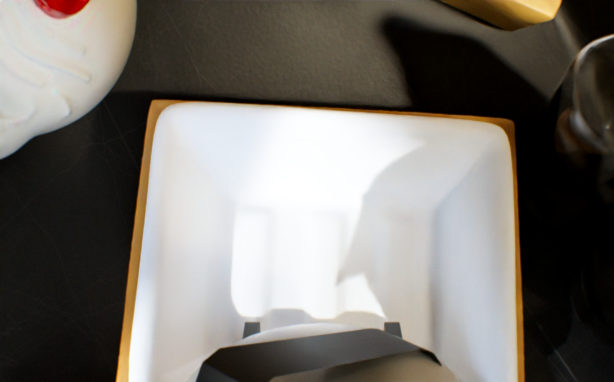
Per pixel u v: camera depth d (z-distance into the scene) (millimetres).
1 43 260
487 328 237
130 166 297
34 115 278
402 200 269
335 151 257
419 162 258
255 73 310
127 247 288
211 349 255
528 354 279
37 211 292
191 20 316
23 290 283
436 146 254
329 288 259
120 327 280
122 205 293
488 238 245
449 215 265
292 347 150
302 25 316
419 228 269
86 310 281
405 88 309
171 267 242
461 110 306
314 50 313
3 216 291
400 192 267
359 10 319
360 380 158
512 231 241
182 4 318
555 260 289
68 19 259
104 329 279
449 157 256
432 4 320
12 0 248
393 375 162
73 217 291
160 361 232
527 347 280
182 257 248
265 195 270
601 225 294
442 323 257
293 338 156
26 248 287
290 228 268
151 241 237
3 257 286
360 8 319
